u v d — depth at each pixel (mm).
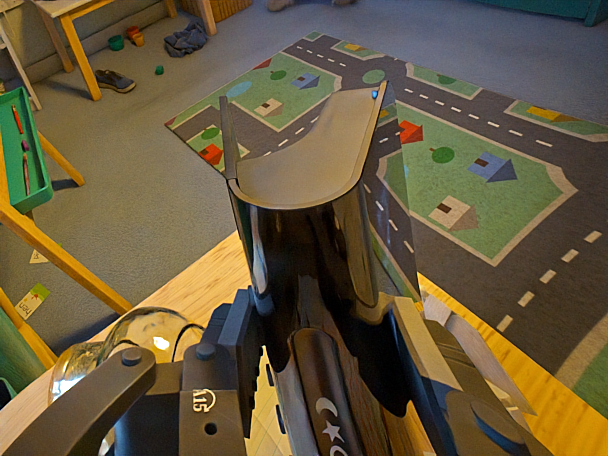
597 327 829
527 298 856
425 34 1674
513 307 846
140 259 1162
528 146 1120
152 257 1158
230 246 389
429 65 1512
